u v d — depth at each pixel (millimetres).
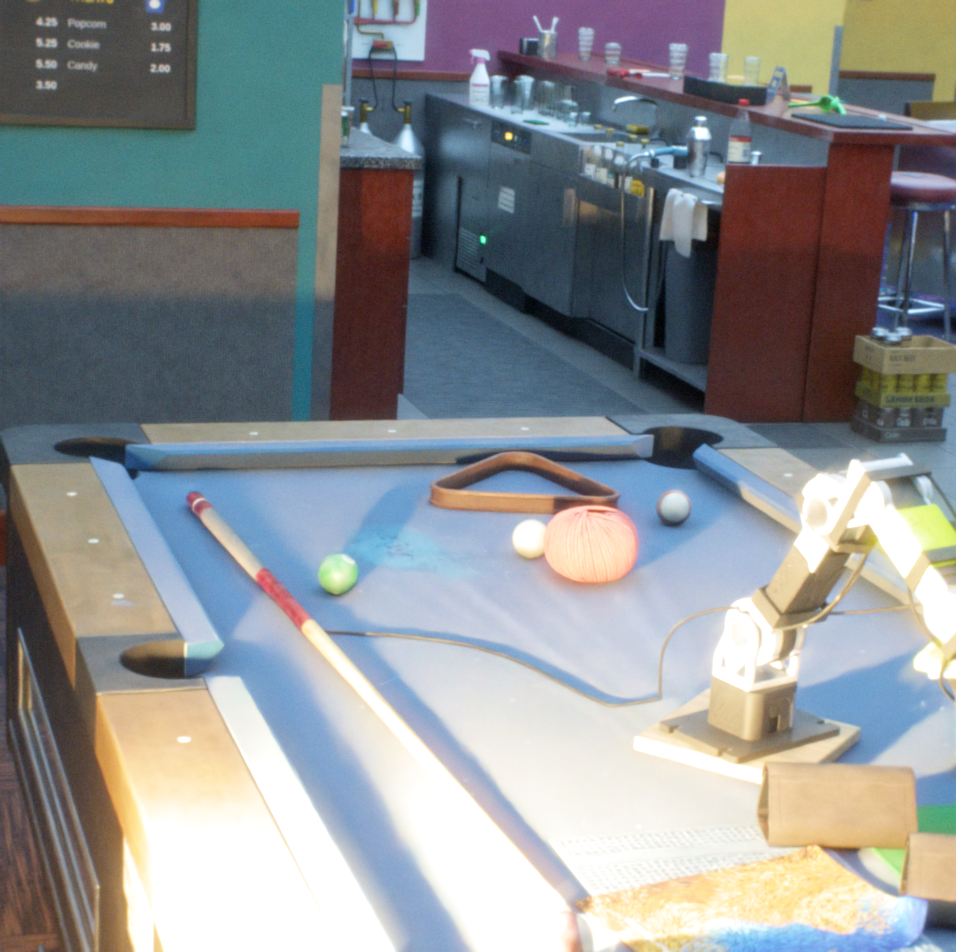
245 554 2999
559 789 2308
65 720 2849
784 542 3307
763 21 11159
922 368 7313
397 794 2269
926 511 2217
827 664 2761
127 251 5321
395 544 3166
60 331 5322
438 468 3625
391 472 3580
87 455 3523
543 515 3376
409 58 10606
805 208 7369
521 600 2945
